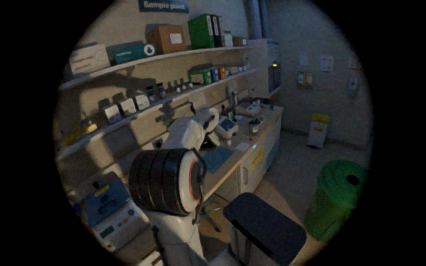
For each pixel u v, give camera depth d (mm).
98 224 518
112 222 550
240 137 1367
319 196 968
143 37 885
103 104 799
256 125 1318
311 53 1900
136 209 635
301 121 2567
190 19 1138
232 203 330
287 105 2631
